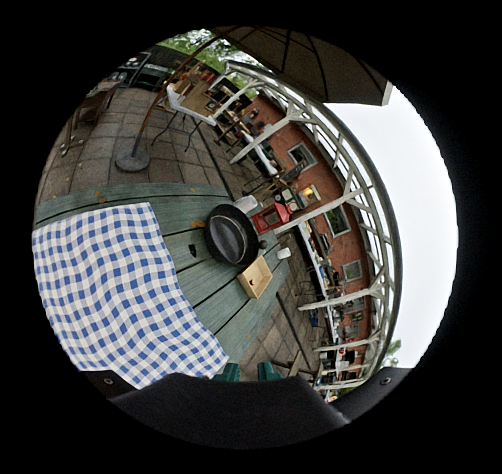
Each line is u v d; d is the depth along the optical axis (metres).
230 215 0.721
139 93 0.924
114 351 0.115
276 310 1.962
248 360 1.125
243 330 0.498
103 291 0.181
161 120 1.436
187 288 0.406
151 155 1.170
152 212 0.393
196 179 1.701
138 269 0.298
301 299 2.955
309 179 3.860
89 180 0.485
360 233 3.222
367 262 3.177
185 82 0.746
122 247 0.275
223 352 0.374
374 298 2.595
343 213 3.508
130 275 0.270
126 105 0.720
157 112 1.382
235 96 2.041
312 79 0.465
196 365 0.275
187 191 0.941
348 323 3.768
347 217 3.424
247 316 0.553
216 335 0.397
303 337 2.351
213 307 0.449
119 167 0.771
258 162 4.670
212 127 3.013
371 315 2.803
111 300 0.192
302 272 3.716
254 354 1.234
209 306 0.439
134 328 0.209
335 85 0.322
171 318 0.314
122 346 0.146
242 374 0.955
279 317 1.948
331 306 2.369
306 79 0.520
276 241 1.131
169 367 0.211
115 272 0.234
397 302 0.894
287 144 3.886
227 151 2.856
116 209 0.279
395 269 1.010
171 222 0.451
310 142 3.401
